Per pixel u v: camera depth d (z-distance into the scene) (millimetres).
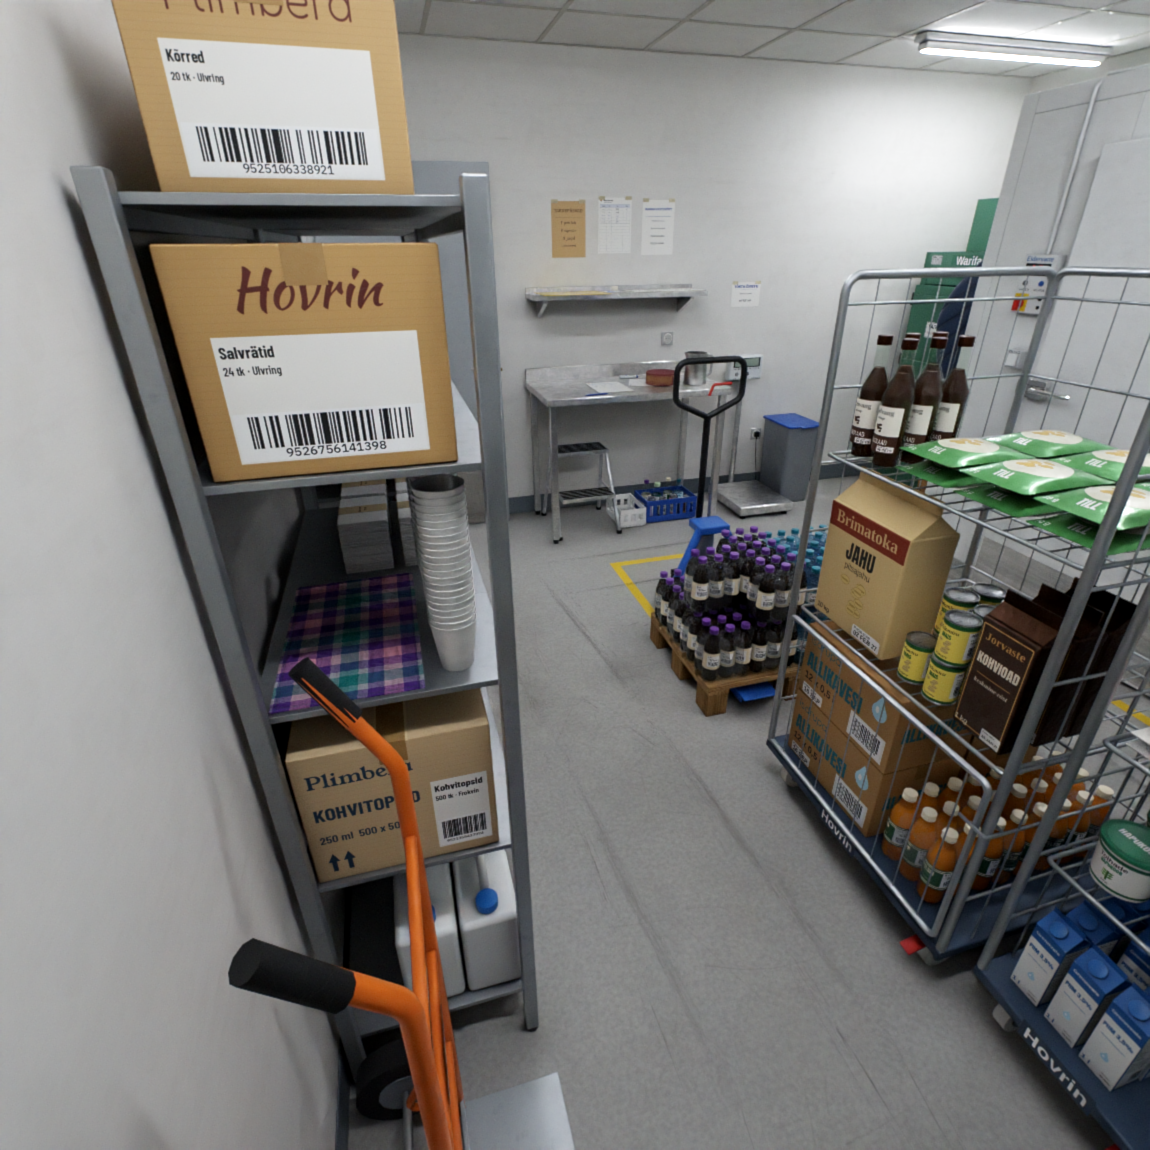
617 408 4370
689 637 2571
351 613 1282
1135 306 2461
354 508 1472
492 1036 1512
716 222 4017
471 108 3415
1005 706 1309
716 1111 1377
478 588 1376
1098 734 2425
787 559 2449
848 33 3260
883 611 1619
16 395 526
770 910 1793
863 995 1588
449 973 1422
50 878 485
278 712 1011
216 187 730
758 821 2070
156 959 632
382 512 1451
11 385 521
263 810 1064
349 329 804
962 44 3305
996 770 1315
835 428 4925
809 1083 1422
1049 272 1665
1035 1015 1390
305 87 714
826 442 4958
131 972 582
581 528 4242
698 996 1589
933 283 4356
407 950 1351
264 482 845
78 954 507
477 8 2886
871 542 1629
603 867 1921
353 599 1333
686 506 4325
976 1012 1551
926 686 1512
